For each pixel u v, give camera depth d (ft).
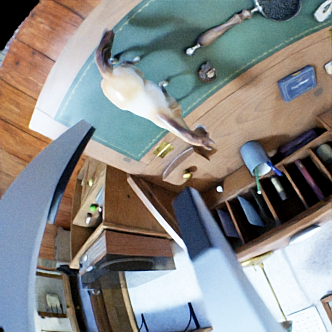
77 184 3.416
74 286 5.542
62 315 6.204
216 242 0.184
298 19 0.794
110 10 0.419
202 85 1.056
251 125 1.534
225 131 1.485
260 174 1.739
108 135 1.044
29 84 1.307
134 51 0.692
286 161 1.757
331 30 0.889
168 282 2.855
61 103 0.670
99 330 3.686
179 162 1.483
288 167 1.876
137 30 0.597
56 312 5.928
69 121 0.794
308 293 1.835
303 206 2.080
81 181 3.567
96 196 2.627
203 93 1.110
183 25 0.679
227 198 1.949
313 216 1.327
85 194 2.613
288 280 2.000
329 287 1.743
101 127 0.968
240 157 1.859
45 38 0.888
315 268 1.896
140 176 1.515
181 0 0.544
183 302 2.593
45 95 0.553
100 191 2.558
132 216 2.306
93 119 0.891
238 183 1.942
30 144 2.197
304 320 1.717
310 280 1.877
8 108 1.158
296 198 2.150
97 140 1.026
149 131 1.185
